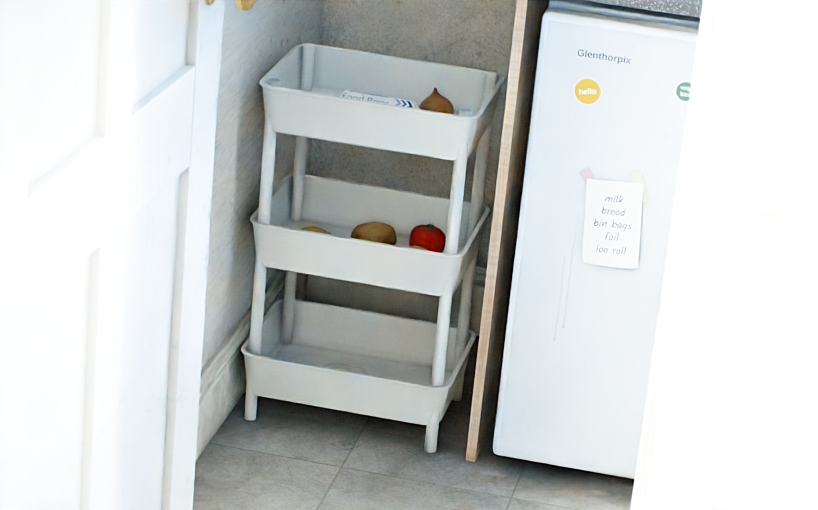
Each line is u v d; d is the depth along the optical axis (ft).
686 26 12.636
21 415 8.952
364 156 15.204
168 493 10.966
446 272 13.319
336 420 14.055
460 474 13.556
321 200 14.254
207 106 10.433
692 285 7.265
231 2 12.691
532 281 13.119
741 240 7.160
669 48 12.482
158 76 9.834
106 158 9.245
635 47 12.516
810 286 7.235
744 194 7.105
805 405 7.381
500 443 13.523
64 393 9.389
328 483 13.283
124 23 9.168
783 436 7.434
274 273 14.805
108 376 9.756
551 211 12.946
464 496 13.305
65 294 9.194
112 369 9.791
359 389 13.685
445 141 13.032
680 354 7.355
